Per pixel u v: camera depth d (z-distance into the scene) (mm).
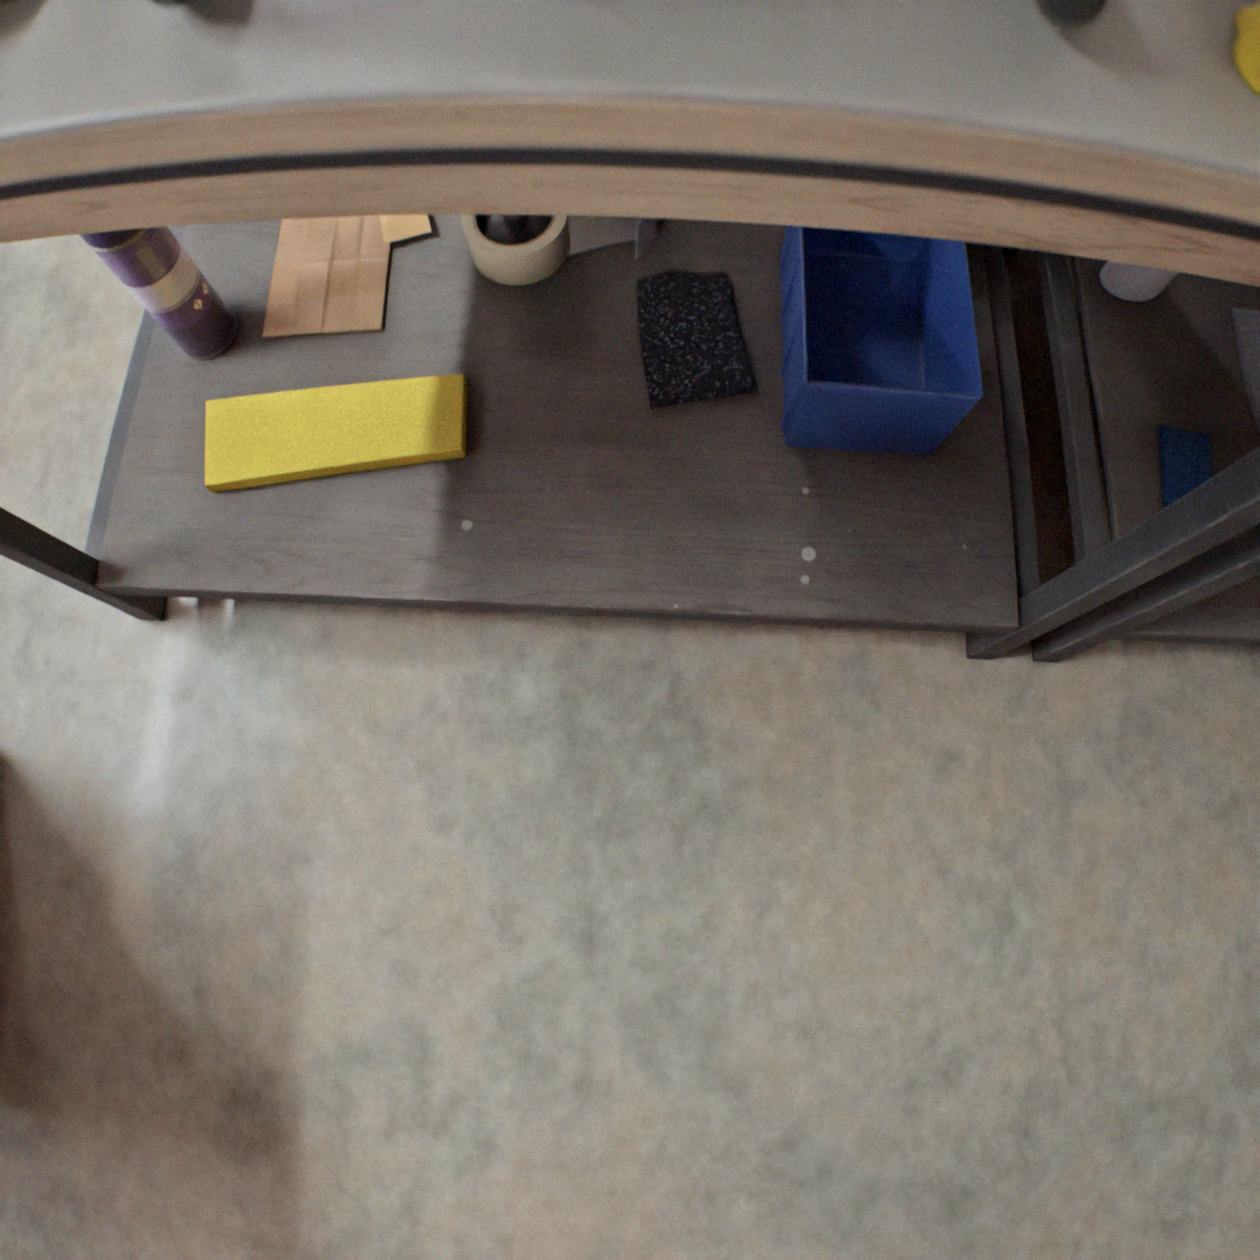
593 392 803
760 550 766
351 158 235
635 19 190
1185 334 826
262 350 816
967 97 184
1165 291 839
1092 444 806
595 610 767
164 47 191
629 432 793
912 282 830
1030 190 232
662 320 809
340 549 766
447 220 852
